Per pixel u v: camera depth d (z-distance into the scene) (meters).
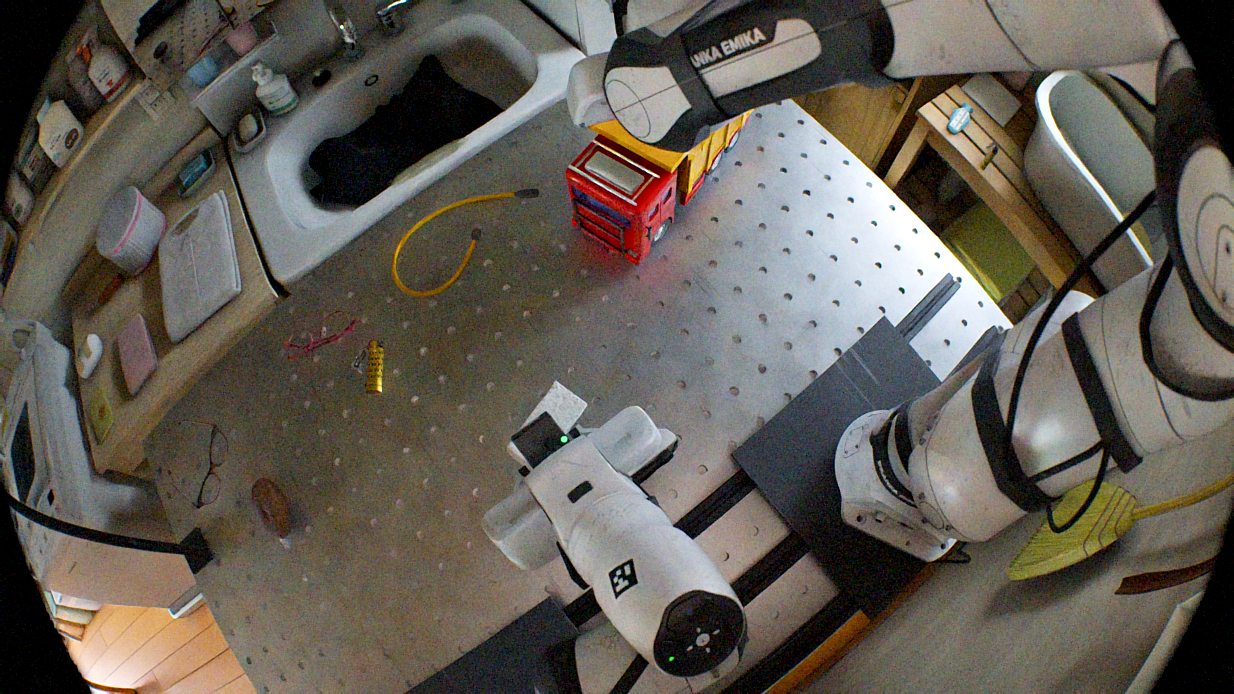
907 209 0.865
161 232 1.007
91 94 0.628
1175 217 0.116
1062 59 0.176
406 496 0.755
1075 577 0.771
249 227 1.014
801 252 0.846
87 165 0.803
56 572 0.704
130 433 0.883
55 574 0.701
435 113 1.170
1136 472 0.827
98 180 0.865
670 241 0.859
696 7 0.382
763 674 0.636
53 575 0.687
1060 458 0.290
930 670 0.949
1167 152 0.109
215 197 0.998
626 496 0.470
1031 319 0.399
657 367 0.800
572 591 0.710
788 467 0.713
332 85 1.113
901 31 0.222
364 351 0.811
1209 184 0.086
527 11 1.145
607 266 0.850
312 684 0.664
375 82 1.168
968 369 0.478
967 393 0.375
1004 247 1.446
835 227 0.857
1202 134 0.080
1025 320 0.408
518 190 0.899
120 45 0.666
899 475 0.558
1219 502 0.399
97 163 0.830
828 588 0.694
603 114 0.598
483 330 0.827
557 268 0.852
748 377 0.790
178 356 0.923
